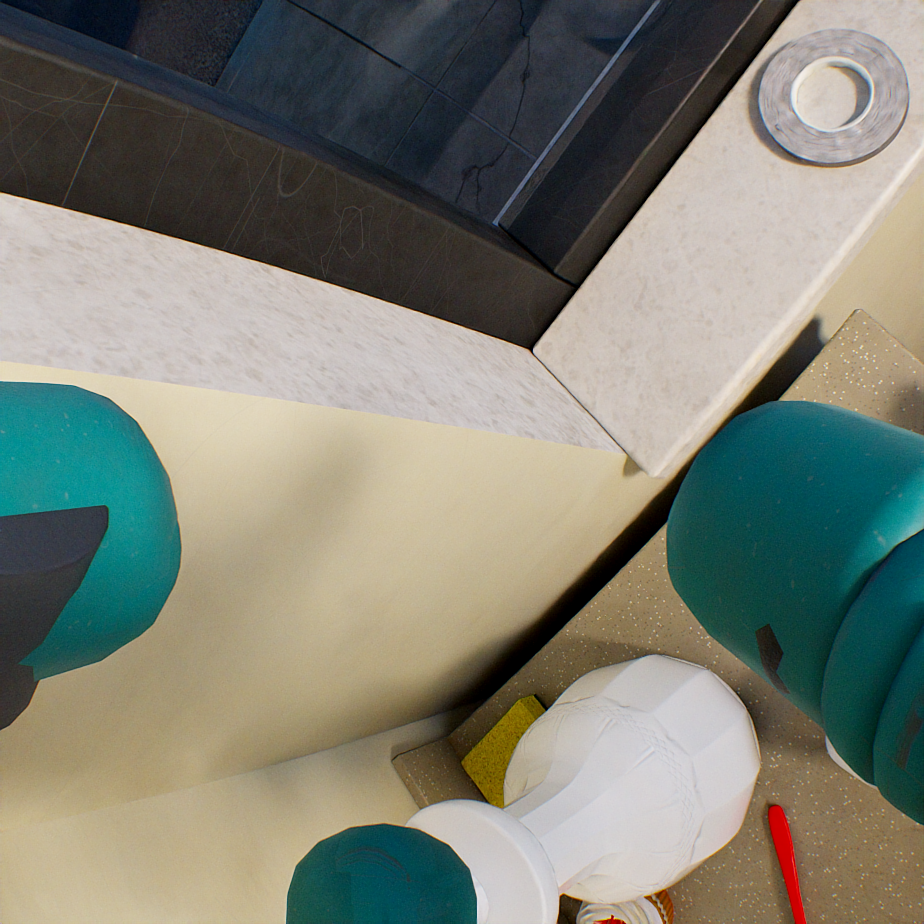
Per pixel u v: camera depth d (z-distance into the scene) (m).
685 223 0.367
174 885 0.347
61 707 0.258
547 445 0.326
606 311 0.399
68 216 0.213
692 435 0.366
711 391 0.356
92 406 0.056
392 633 0.390
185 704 0.316
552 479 0.357
